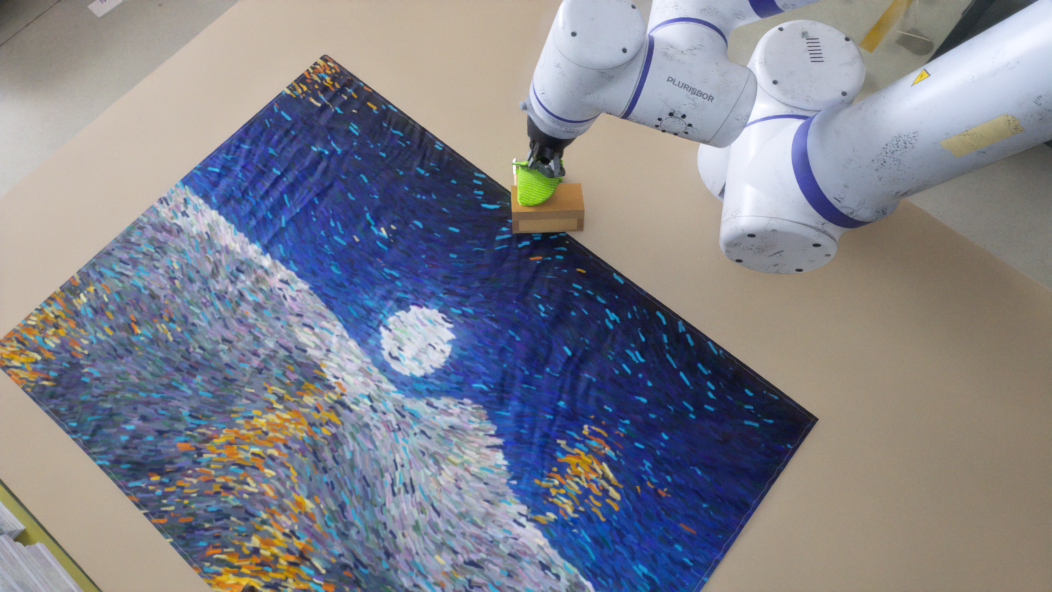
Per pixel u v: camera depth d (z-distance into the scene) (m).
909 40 2.384
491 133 1.304
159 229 1.240
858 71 1.003
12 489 1.086
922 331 1.162
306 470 1.091
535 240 1.225
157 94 1.341
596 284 1.196
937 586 1.026
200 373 1.147
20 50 2.404
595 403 1.124
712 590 1.026
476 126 1.310
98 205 1.259
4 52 2.402
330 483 1.084
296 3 1.416
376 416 1.120
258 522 1.065
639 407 1.121
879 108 0.816
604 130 1.304
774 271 1.055
